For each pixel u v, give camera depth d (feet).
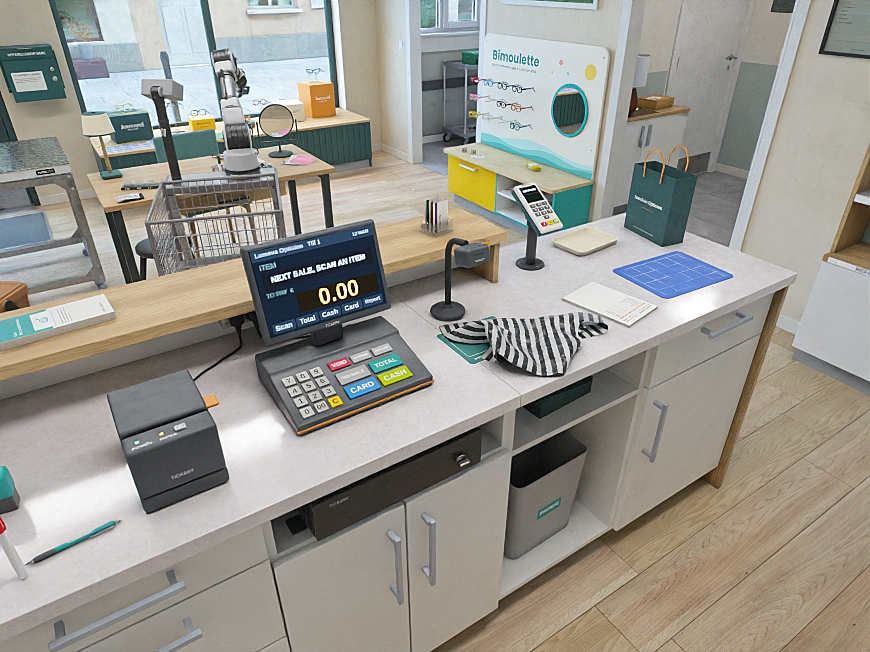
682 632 5.897
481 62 15.696
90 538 3.191
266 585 3.825
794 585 6.345
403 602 4.534
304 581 4.014
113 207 9.352
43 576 2.991
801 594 6.254
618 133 12.891
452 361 4.630
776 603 6.165
